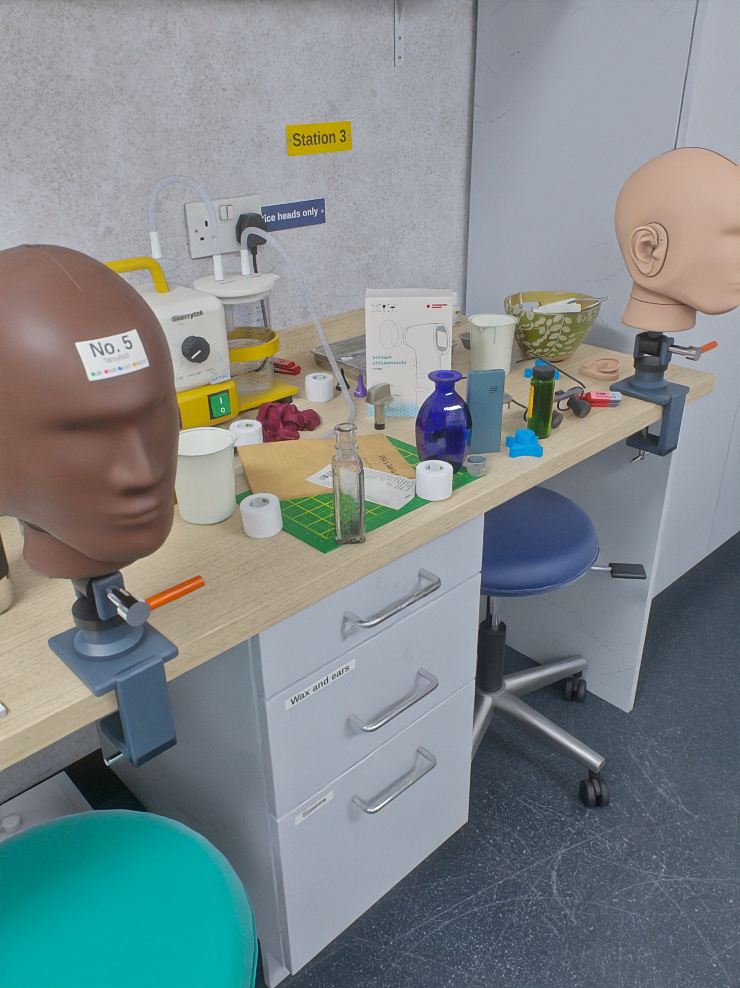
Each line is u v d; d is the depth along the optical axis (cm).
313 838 105.4
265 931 114.7
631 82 137.8
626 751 162.3
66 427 52.2
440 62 154.4
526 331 137.9
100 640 69.7
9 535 92.0
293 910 107.7
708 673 182.7
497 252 169.6
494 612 151.0
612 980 122.1
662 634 195.5
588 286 156.5
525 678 164.0
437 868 139.4
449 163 164.8
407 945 127.4
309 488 99.6
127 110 116.9
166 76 119.2
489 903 133.4
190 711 107.7
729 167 107.2
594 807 150.2
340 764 104.1
